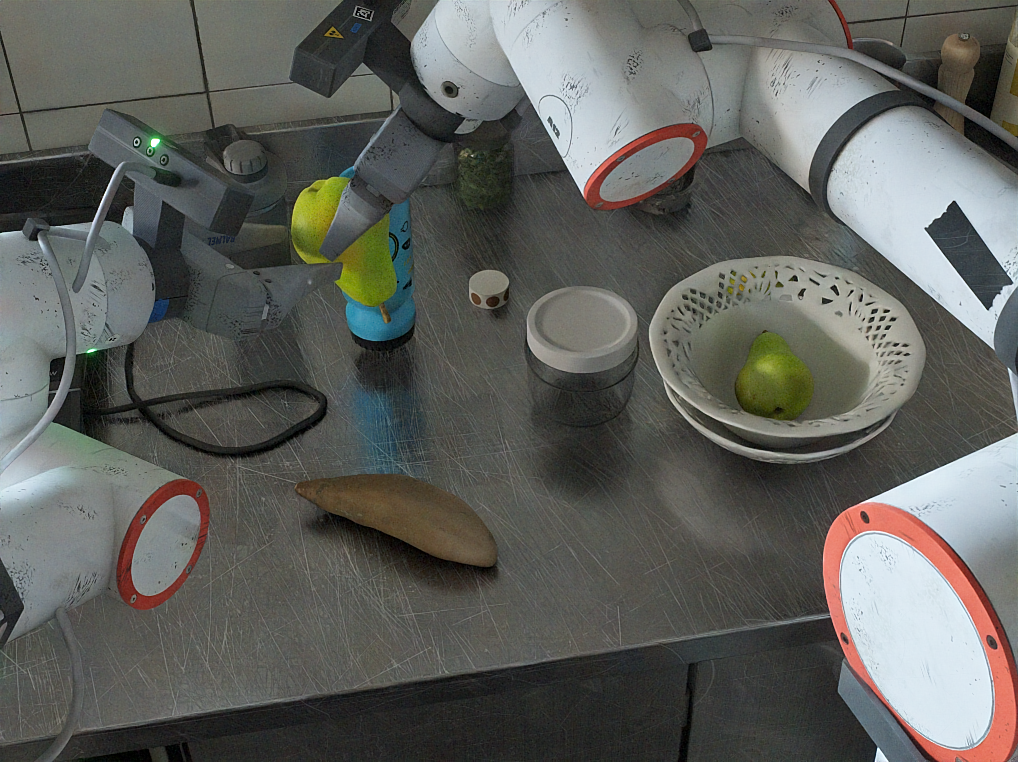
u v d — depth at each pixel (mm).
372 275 1115
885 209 808
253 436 1484
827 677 1396
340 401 1518
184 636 1306
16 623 788
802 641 1331
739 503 1409
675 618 1313
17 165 1665
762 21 903
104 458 879
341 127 1707
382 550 1374
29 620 799
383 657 1287
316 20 1636
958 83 1755
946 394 1512
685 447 1463
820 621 1315
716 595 1330
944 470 622
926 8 1762
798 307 1497
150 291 940
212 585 1347
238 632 1309
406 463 1454
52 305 886
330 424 1494
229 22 1619
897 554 601
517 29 898
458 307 1621
